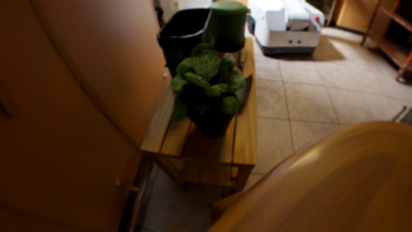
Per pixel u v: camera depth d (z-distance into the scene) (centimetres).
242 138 41.5
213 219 43.8
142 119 69.9
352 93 96.6
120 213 53.8
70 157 33.8
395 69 113.2
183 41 37.0
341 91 98.5
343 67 115.1
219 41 62.4
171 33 48.4
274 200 6.3
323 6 168.3
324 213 5.4
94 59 39.7
